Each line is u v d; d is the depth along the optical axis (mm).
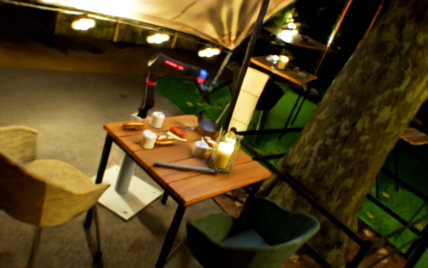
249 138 4500
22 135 2054
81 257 2227
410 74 2472
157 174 1868
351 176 2754
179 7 3007
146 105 2522
